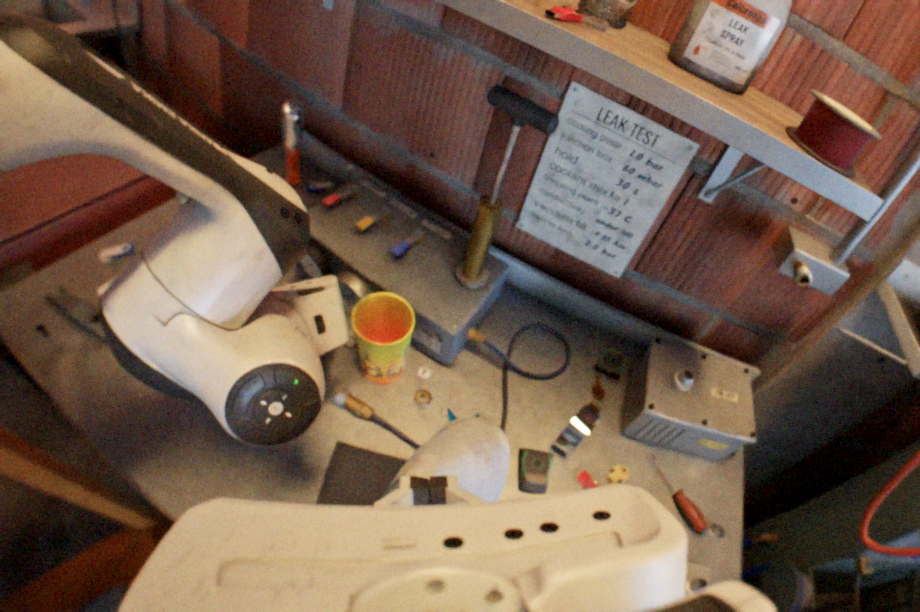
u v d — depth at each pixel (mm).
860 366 704
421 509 124
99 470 452
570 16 379
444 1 342
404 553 95
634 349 731
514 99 442
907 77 500
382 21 597
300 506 102
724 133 351
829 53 509
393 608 70
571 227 689
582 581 91
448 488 157
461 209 726
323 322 329
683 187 641
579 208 670
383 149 705
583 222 681
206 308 182
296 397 202
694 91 367
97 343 259
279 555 74
